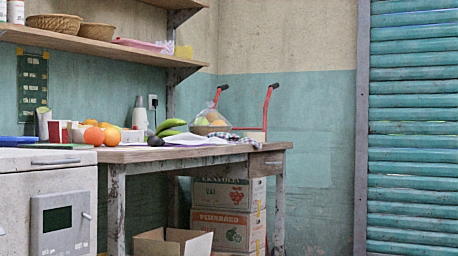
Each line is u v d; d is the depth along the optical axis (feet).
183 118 12.880
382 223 12.311
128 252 11.212
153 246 8.745
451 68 11.640
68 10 9.622
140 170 7.012
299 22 13.268
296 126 13.340
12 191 5.343
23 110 8.796
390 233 12.236
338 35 12.855
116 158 6.518
